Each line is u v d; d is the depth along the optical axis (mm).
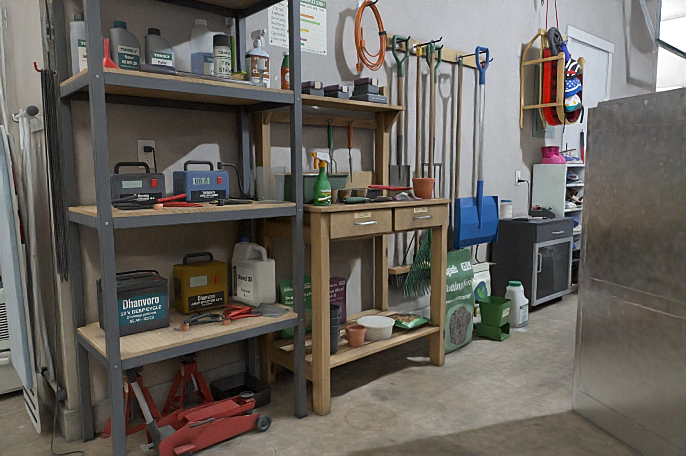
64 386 1970
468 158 3538
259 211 1875
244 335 1880
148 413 1749
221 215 1772
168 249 2139
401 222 2327
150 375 2135
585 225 2045
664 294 1709
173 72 1640
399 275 3029
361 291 2941
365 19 2773
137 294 1785
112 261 1538
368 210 2176
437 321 2626
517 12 3794
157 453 1801
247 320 1951
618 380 1914
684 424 1656
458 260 2885
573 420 2071
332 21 2621
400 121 2941
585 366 2078
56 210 1784
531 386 2397
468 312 2913
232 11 2195
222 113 2250
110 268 1536
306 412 2150
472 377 2504
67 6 1808
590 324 2042
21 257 1798
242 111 2246
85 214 1640
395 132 3015
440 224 2526
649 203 1752
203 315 1872
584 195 2043
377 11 2706
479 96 3211
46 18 1768
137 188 1802
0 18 2168
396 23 2938
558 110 3742
